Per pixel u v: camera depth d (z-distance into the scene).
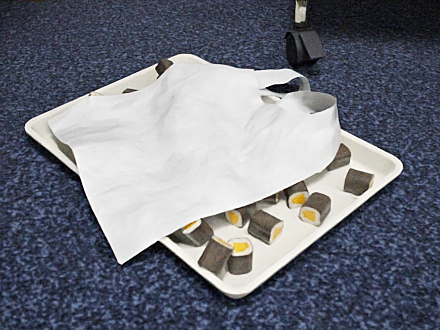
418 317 0.616
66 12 1.226
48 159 0.834
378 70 1.022
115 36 1.136
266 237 0.691
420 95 0.957
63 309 0.629
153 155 0.784
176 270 0.670
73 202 0.763
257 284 0.614
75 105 0.869
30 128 0.843
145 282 0.657
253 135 0.803
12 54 1.083
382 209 0.746
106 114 0.862
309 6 1.236
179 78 0.883
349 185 0.761
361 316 0.618
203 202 0.692
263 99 0.911
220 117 0.829
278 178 0.743
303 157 0.770
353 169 0.768
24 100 0.958
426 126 0.888
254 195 0.718
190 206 0.690
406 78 1.000
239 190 0.716
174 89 0.863
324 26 1.161
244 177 0.745
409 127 0.886
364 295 0.639
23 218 0.740
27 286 0.654
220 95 0.862
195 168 0.732
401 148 0.846
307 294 0.641
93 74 1.022
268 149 0.775
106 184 0.726
